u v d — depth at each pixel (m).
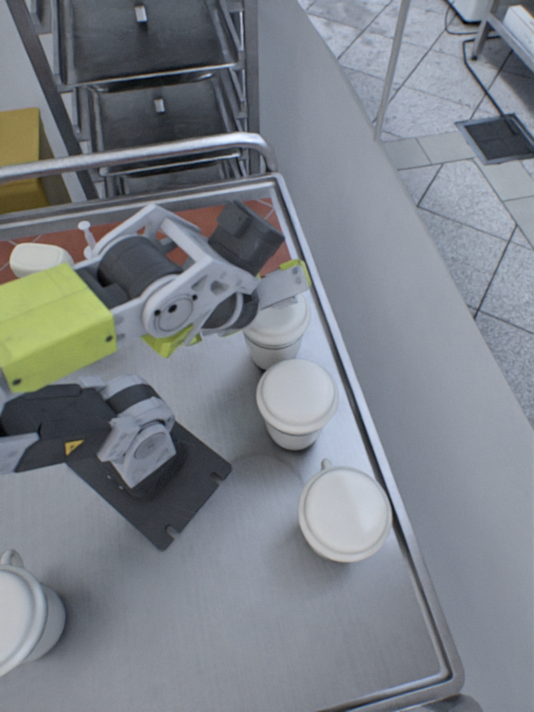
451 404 0.651
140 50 0.958
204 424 0.647
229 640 0.522
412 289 0.706
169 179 1.414
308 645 0.520
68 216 0.839
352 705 0.492
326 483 0.487
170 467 0.578
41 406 0.406
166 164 1.084
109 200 0.838
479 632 0.689
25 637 0.427
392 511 0.586
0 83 1.441
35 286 0.338
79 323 0.325
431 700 0.483
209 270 0.362
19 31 0.791
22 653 0.426
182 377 0.682
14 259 0.600
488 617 0.655
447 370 0.644
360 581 0.552
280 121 1.246
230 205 0.405
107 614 0.535
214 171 1.432
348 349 1.077
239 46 0.933
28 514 0.589
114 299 0.352
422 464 0.790
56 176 1.483
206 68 0.924
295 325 0.588
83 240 0.809
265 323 0.585
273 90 1.246
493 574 0.623
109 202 0.838
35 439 0.376
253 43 0.890
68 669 0.509
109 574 0.555
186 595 0.544
